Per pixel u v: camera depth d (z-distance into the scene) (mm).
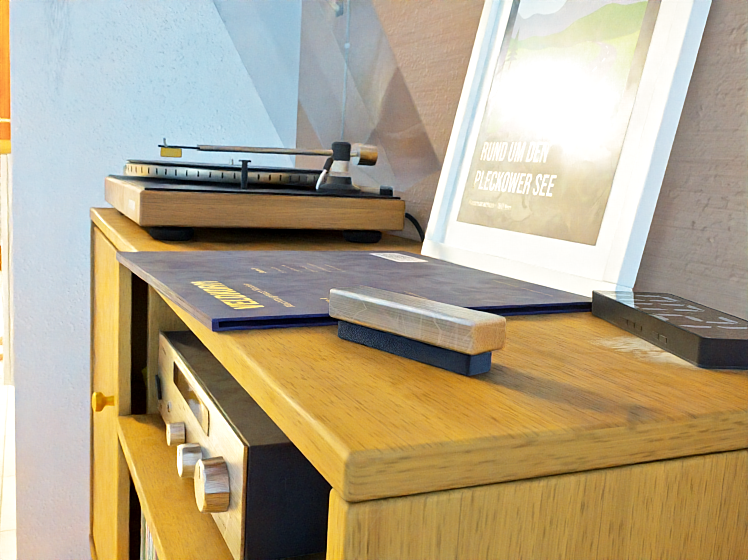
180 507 773
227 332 457
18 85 1389
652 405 359
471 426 315
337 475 286
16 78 1386
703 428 349
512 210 759
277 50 1568
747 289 609
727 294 627
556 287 664
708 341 429
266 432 662
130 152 1485
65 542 1554
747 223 609
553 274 670
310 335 462
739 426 358
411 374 388
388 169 1206
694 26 590
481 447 301
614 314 542
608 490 331
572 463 321
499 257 748
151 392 1042
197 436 792
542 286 660
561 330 519
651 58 628
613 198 635
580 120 692
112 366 1081
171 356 928
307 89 1545
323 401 337
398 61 1170
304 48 1559
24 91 1395
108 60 1443
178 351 916
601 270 631
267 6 1545
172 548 692
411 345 415
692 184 658
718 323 475
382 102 1224
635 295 569
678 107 597
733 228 621
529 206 735
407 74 1143
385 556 291
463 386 372
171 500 787
